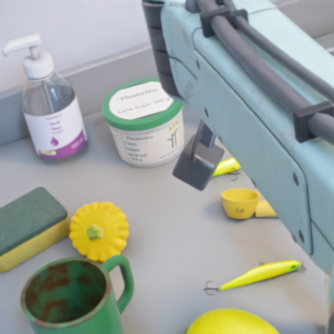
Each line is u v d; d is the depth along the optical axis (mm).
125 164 910
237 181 853
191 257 772
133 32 995
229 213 794
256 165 260
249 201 781
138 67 992
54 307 685
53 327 605
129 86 911
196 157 468
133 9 976
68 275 674
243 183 849
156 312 722
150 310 725
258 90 246
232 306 713
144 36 1004
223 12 283
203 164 468
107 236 770
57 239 817
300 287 717
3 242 786
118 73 986
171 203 842
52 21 944
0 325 738
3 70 957
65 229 817
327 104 213
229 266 754
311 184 211
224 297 723
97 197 870
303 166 213
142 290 747
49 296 676
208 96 296
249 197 809
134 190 870
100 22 969
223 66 268
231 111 270
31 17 931
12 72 963
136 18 985
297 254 752
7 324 738
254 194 804
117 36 990
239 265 753
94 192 878
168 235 803
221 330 599
